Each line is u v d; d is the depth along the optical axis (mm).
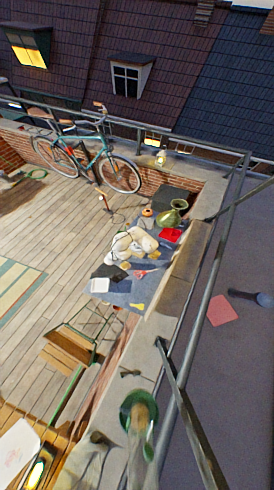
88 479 584
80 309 1402
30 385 1224
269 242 2052
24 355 1317
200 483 1027
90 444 600
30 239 1886
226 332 1487
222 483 273
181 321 729
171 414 457
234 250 1961
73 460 604
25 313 1478
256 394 1269
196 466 1062
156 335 835
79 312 1507
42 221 2034
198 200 1380
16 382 1229
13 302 1517
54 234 1940
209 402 1230
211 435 1140
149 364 771
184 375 503
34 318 1461
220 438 1134
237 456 1095
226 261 1875
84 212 2145
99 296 836
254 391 1278
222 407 1219
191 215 1285
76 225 2026
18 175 2456
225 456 1092
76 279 1668
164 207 1629
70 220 2063
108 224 2062
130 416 341
